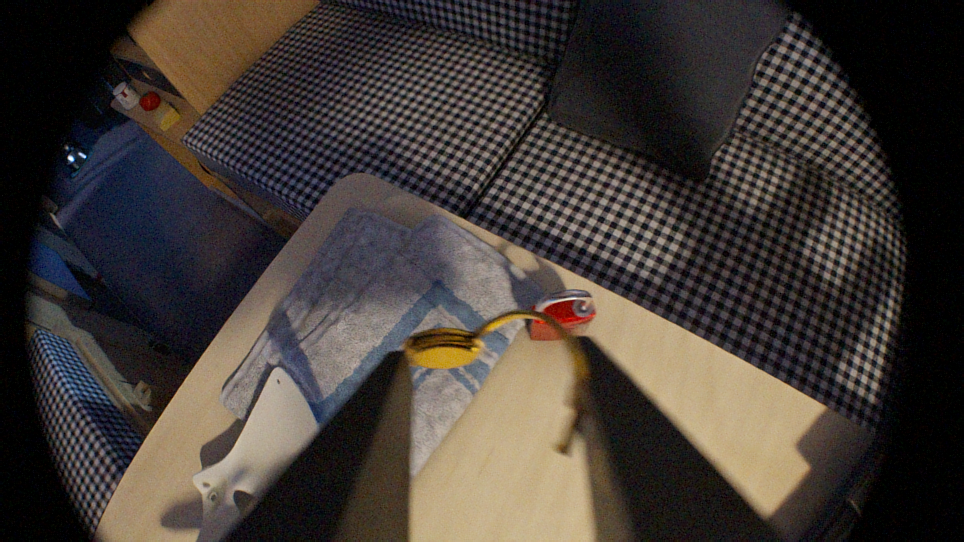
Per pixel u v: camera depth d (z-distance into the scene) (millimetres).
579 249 569
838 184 554
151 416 774
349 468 69
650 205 577
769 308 507
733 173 581
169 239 1581
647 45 493
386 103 717
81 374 681
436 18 747
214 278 1477
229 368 314
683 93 490
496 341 280
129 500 285
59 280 1045
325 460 71
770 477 239
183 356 1379
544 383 280
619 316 290
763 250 535
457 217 336
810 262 521
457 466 268
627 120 557
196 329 1411
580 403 75
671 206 573
